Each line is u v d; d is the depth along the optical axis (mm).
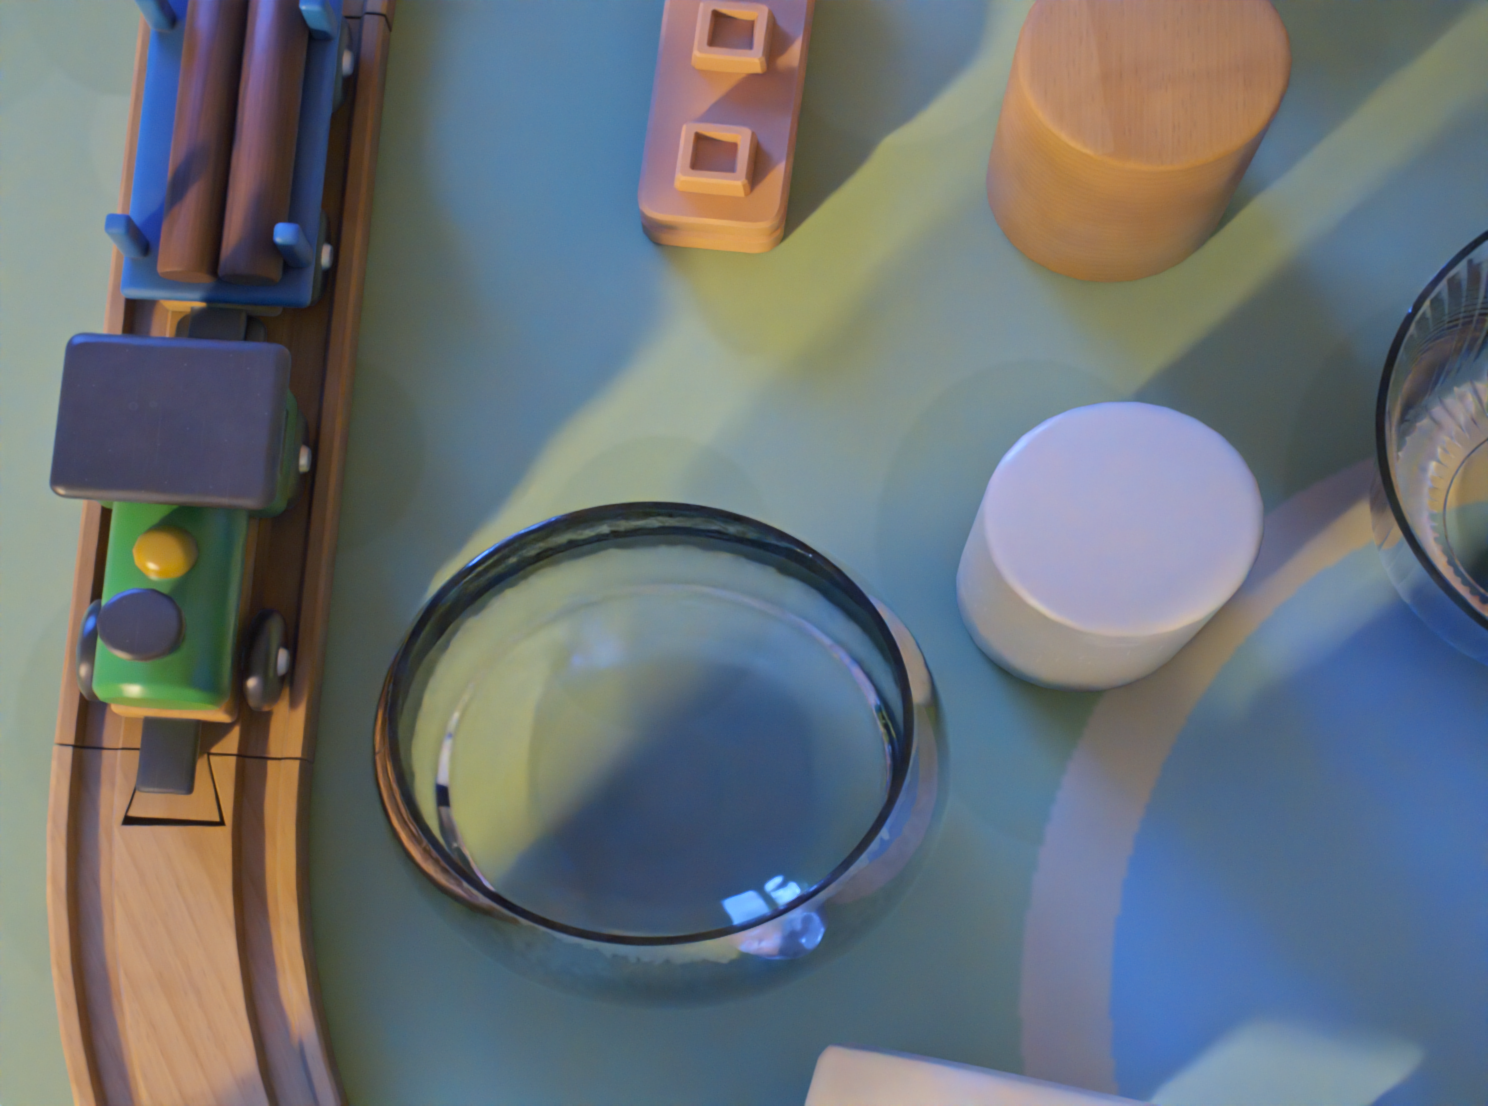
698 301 621
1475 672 608
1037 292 621
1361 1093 595
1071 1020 598
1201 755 606
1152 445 535
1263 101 544
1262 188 624
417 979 600
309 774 602
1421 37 629
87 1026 590
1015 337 619
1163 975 599
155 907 591
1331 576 611
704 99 606
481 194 624
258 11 592
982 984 599
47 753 607
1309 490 614
